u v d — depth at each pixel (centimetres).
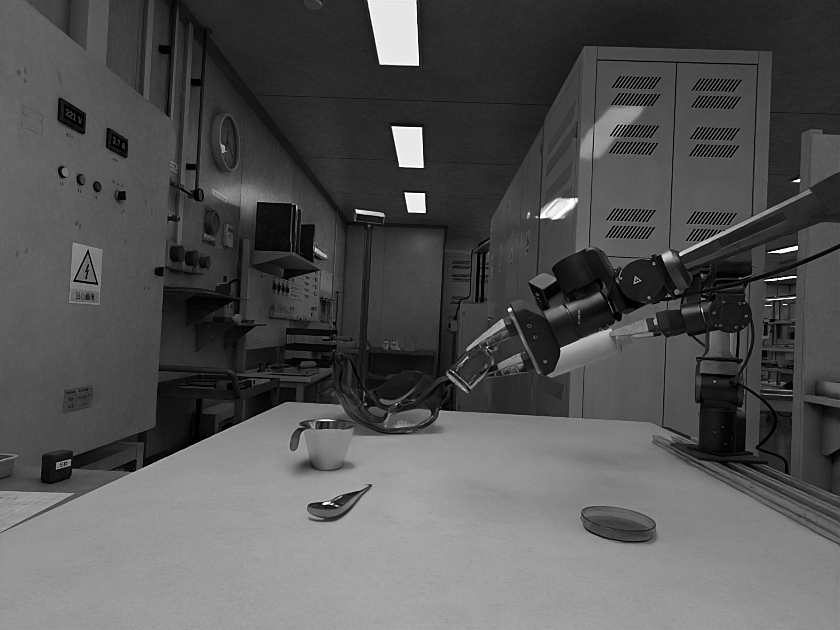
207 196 276.2
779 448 577.8
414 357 700.8
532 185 302.3
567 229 217.4
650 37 242.5
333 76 295.0
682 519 73.9
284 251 327.6
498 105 322.4
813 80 275.1
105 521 63.5
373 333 703.2
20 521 75.8
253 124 339.2
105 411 160.4
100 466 176.0
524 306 74.8
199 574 51.4
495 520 69.9
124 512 66.6
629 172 204.1
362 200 583.3
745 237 64.9
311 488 79.7
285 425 127.2
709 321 90.7
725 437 105.0
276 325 381.4
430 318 701.4
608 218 204.2
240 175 320.9
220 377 265.5
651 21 230.3
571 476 93.6
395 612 46.2
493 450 111.0
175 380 240.3
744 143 203.1
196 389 211.7
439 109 332.3
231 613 44.9
